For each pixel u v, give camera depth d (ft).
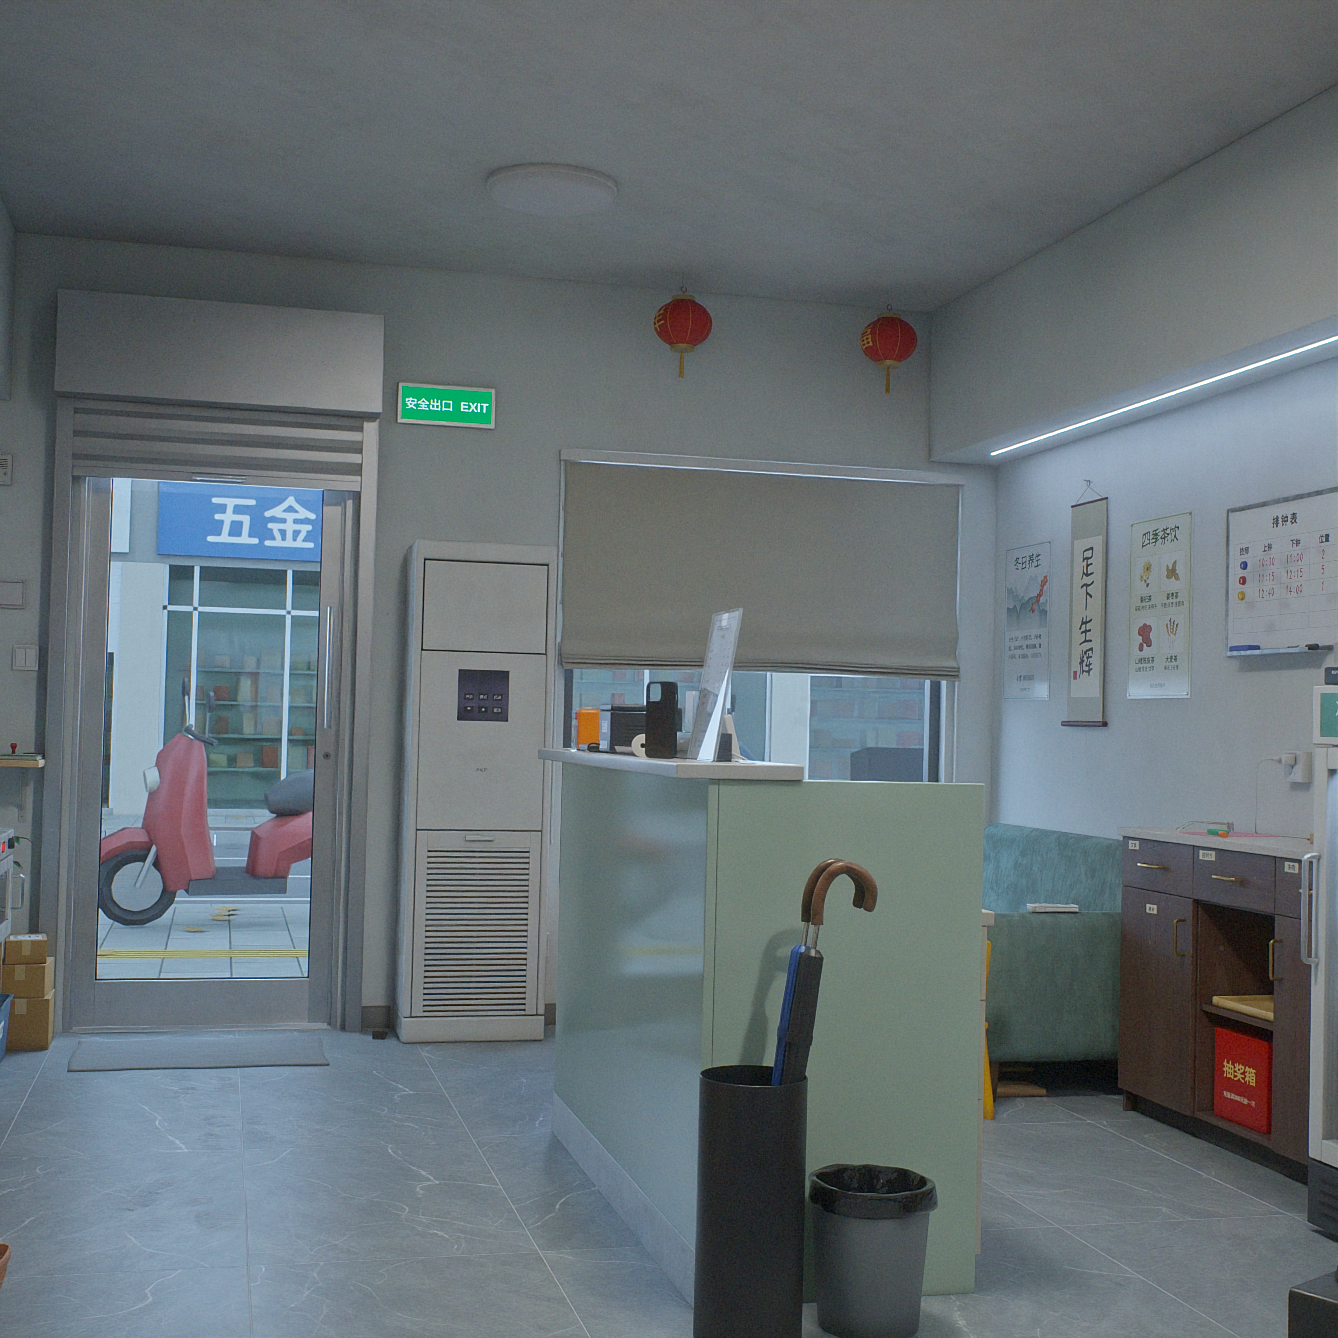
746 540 22.084
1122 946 17.348
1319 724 13.263
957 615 22.793
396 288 21.176
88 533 20.397
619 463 21.706
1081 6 13.156
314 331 20.274
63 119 16.246
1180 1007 16.274
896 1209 10.548
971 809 11.630
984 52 14.092
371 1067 18.543
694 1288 10.596
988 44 13.926
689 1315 10.991
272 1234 12.483
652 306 21.953
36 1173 13.964
